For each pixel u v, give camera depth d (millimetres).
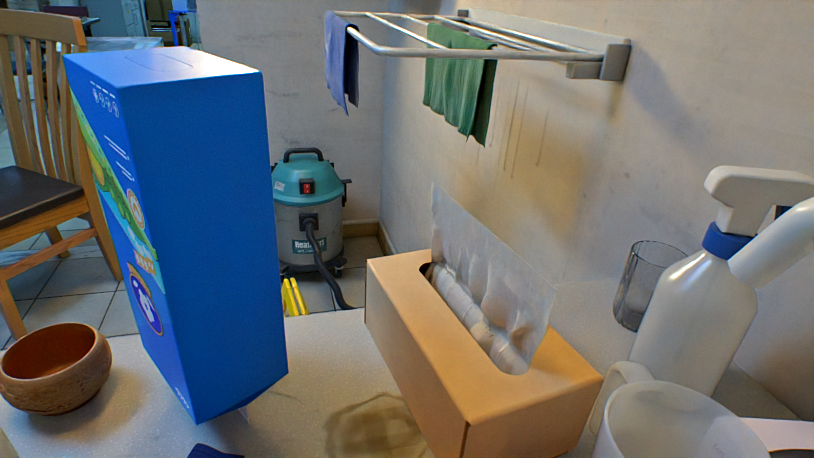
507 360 402
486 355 391
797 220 117
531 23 894
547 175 905
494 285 395
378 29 2013
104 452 389
